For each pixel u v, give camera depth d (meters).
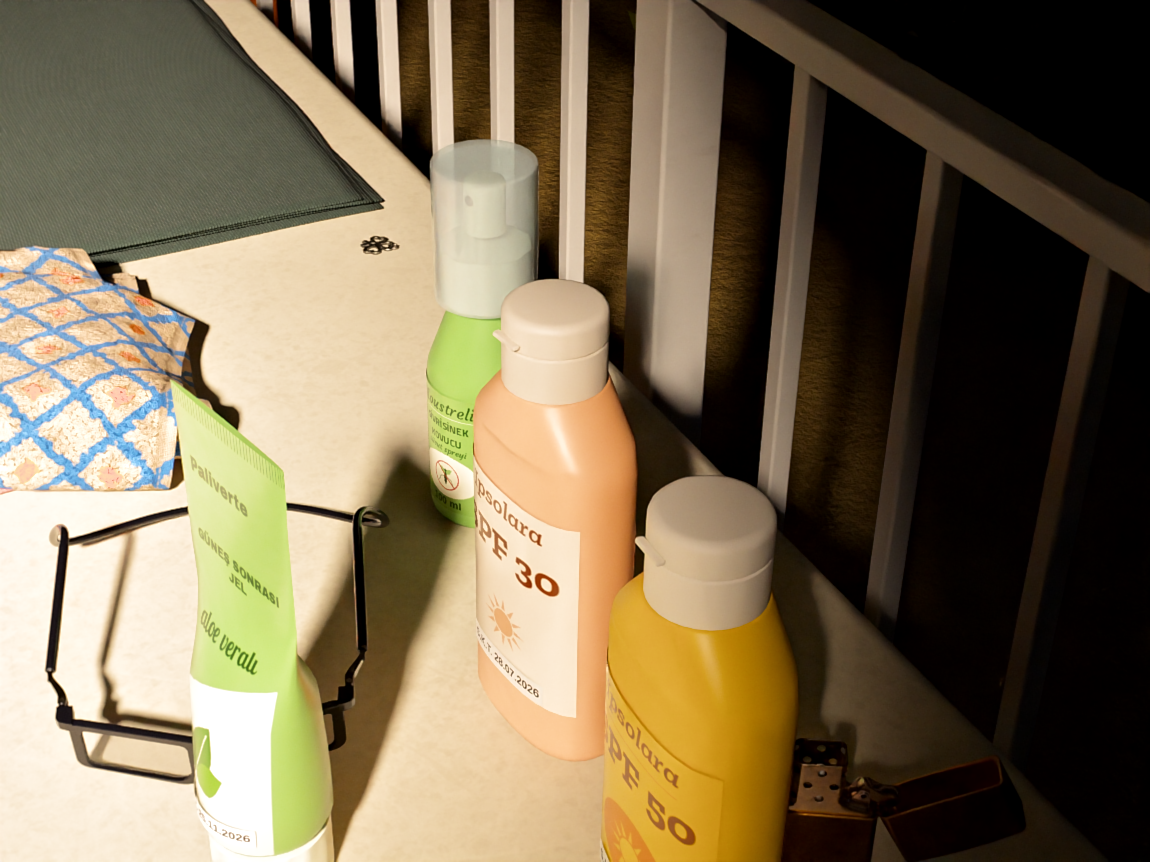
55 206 0.910
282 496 0.448
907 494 0.918
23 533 0.693
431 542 0.692
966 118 0.792
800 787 0.521
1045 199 0.741
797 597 0.666
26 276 0.777
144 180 0.939
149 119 1.007
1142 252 0.696
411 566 0.679
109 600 0.659
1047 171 0.747
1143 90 2.359
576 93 1.159
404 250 0.893
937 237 0.833
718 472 0.739
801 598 0.666
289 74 1.081
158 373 0.730
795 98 0.911
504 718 0.609
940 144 0.798
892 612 0.962
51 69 1.066
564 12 1.135
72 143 0.979
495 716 0.610
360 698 0.617
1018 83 2.256
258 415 0.765
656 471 0.734
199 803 0.526
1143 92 2.360
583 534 0.536
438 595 0.664
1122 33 2.367
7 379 0.704
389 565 0.679
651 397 1.124
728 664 0.441
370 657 0.635
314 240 0.901
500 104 1.272
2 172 0.947
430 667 0.631
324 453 0.742
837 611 0.660
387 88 1.485
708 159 1.047
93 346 0.731
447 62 1.367
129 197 0.919
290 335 0.822
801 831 0.529
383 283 0.865
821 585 0.674
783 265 0.961
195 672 0.507
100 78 1.056
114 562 0.678
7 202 0.915
